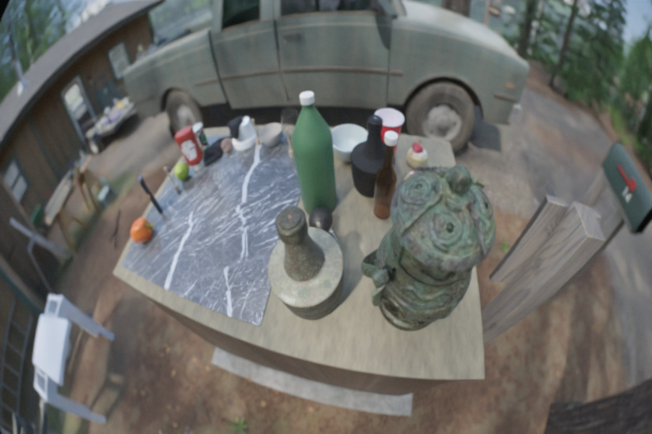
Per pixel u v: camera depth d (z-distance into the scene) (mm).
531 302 514
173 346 1398
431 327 494
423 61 1766
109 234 2054
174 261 609
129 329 1425
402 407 1201
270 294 556
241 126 841
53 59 1896
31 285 1082
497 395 1144
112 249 1920
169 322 1504
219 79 2197
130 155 3096
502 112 1887
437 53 1680
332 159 579
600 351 1045
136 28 4857
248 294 553
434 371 438
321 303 427
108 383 1105
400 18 1588
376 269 391
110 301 1553
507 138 2755
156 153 2950
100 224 2171
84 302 1500
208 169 846
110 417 939
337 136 839
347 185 754
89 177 2043
